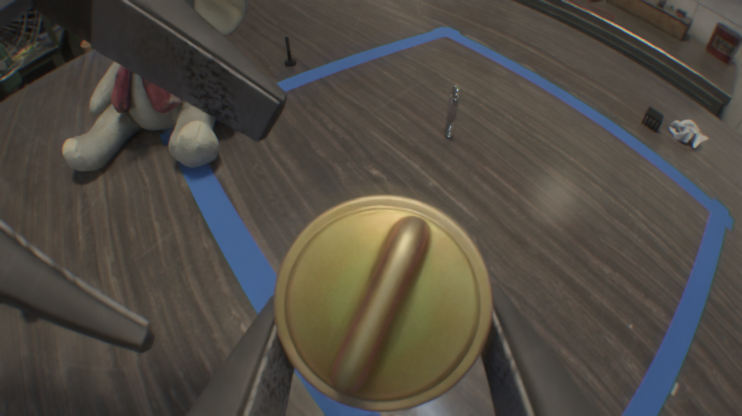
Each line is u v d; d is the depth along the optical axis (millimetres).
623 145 393
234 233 310
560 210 325
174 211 327
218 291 273
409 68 495
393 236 72
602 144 392
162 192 344
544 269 283
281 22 624
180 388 220
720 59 704
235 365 71
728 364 202
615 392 209
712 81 599
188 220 320
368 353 66
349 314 77
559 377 60
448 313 77
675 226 307
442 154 375
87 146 338
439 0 706
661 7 778
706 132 429
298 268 83
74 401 200
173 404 211
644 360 221
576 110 438
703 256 279
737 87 763
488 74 489
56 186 354
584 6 822
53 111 475
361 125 407
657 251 288
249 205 332
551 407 54
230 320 257
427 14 643
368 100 440
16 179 366
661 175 359
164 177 358
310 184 348
